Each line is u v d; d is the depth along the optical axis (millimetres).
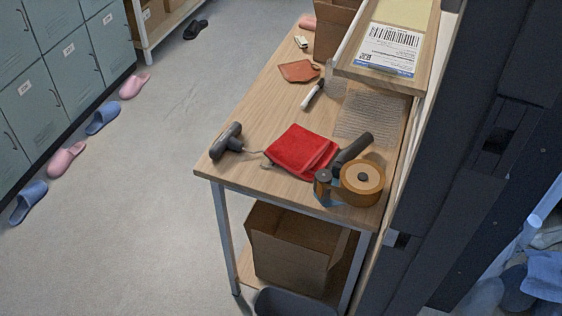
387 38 728
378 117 1124
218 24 2863
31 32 1624
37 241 1661
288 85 1211
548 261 1310
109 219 1754
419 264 591
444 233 522
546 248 1675
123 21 2199
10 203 1790
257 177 975
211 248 1675
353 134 1077
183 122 2177
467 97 388
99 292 1522
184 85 2389
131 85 2293
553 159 861
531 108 350
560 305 1302
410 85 639
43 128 1858
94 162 1976
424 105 617
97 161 1981
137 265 1610
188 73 2469
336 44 1220
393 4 823
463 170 438
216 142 1000
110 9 2067
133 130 2131
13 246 1636
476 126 407
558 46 306
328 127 1093
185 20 2903
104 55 2137
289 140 1023
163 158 2002
